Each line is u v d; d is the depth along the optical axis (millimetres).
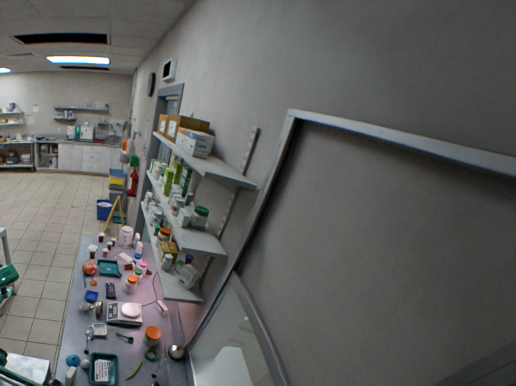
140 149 3064
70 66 4050
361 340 273
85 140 5461
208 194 982
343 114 271
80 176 6029
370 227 258
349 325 303
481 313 103
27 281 2919
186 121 880
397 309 211
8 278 906
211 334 854
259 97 532
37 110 5429
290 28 330
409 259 192
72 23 1505
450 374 128
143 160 2787
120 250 1864
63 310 2616
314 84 319
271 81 460
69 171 6163
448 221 135
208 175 611
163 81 1744
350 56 216
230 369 1035
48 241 3583
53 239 3627
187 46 1078
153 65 2162
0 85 4940
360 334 277
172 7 990
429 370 154
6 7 1108
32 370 1113
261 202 559
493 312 92
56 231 3807
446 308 141
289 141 431
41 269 3095
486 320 98
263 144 558
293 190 458
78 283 1562
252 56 514
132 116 4253
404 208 193
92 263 1589
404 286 201
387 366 217
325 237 368
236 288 701
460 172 113
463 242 120
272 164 493
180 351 1053
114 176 4613
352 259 301
